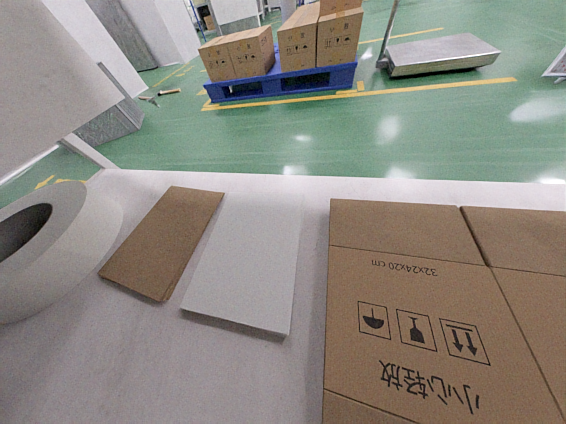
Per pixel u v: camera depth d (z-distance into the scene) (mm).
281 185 450
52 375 288
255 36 985
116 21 2399
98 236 412
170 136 1173
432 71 968
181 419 228
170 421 229
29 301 338
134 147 1178
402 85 988
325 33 907
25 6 267
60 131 315
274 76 1128
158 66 2911
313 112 998
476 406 172
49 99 299
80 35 1544
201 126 1175
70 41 316
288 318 260
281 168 757
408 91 937
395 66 985
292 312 276
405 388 187
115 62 1810
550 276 220
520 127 639
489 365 186
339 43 929
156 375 261
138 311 324
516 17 1264
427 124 747
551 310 202
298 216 366
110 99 382
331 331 228
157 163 989
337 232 310
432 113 785
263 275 306
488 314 210
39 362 304
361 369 202
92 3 2286
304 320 267
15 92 266
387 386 191
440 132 703
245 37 1018
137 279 352
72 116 328
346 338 221
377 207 325
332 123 892
